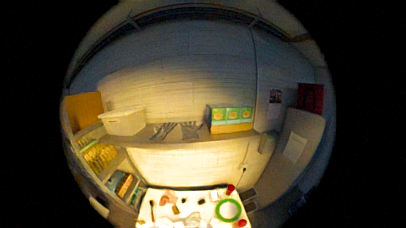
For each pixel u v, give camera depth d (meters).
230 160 0.737
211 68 0.497
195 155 0.689
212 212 0.471
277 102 0.586
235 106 0.380
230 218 0.371
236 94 0.555
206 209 0.509
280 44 0.415
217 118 0.369
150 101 0.538
